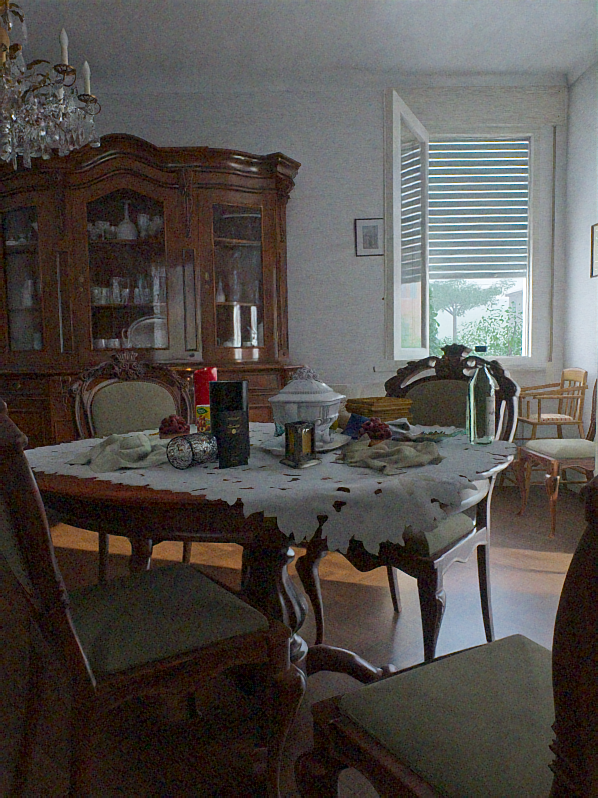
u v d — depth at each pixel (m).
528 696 0.914
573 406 4.364
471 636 2.156
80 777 1.062
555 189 4.415
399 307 3.793
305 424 1.376
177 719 1.692
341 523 1.123
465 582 2.664
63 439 3.963
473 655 1.057
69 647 1.044
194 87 4.313
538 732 0.821
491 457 1.458
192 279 3.958
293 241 4.418
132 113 4.328
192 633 1.203
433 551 1.743
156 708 1.747
